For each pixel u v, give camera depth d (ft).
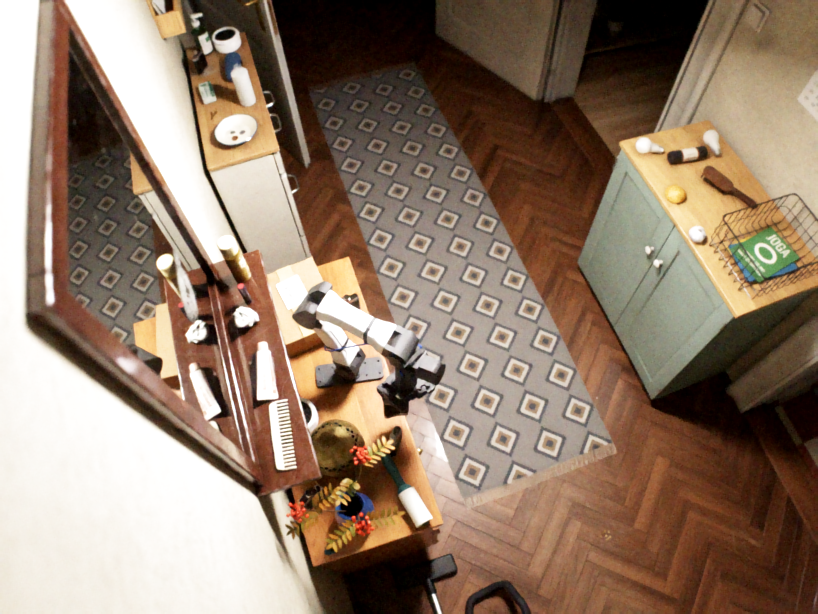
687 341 6.738
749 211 6.231
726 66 6.376
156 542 2.102
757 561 7.149
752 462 7.779
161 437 2.564
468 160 10.518
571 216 9.871
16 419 1.455
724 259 5.941
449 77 11.615
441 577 7.225
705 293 6.142
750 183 6.422
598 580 7.178
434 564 7.274
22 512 1.345
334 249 9.715
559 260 9.464
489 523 7.598
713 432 8.019
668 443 7.982
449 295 9.209
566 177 10.278
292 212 8.154
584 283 9.248
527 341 8.794
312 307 4.443
